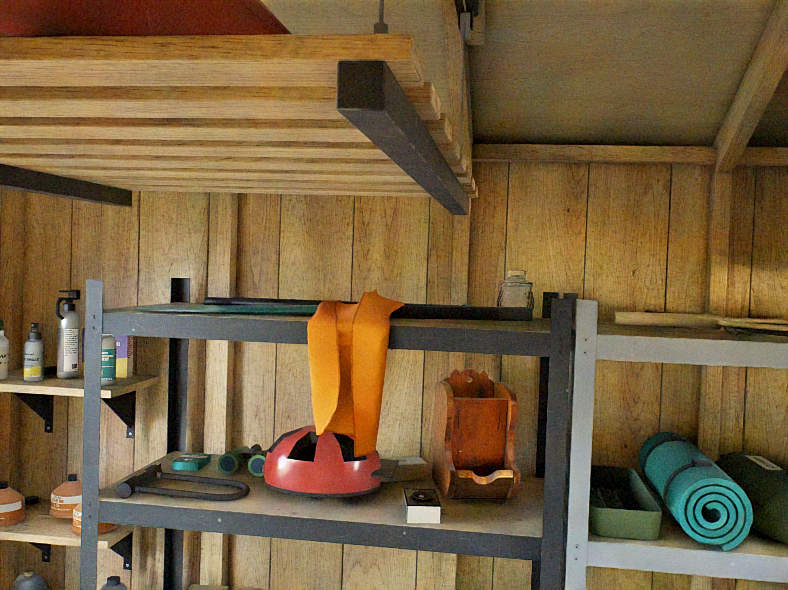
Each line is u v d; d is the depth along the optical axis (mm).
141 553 2157
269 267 2080
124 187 1381
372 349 1524
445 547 1535
